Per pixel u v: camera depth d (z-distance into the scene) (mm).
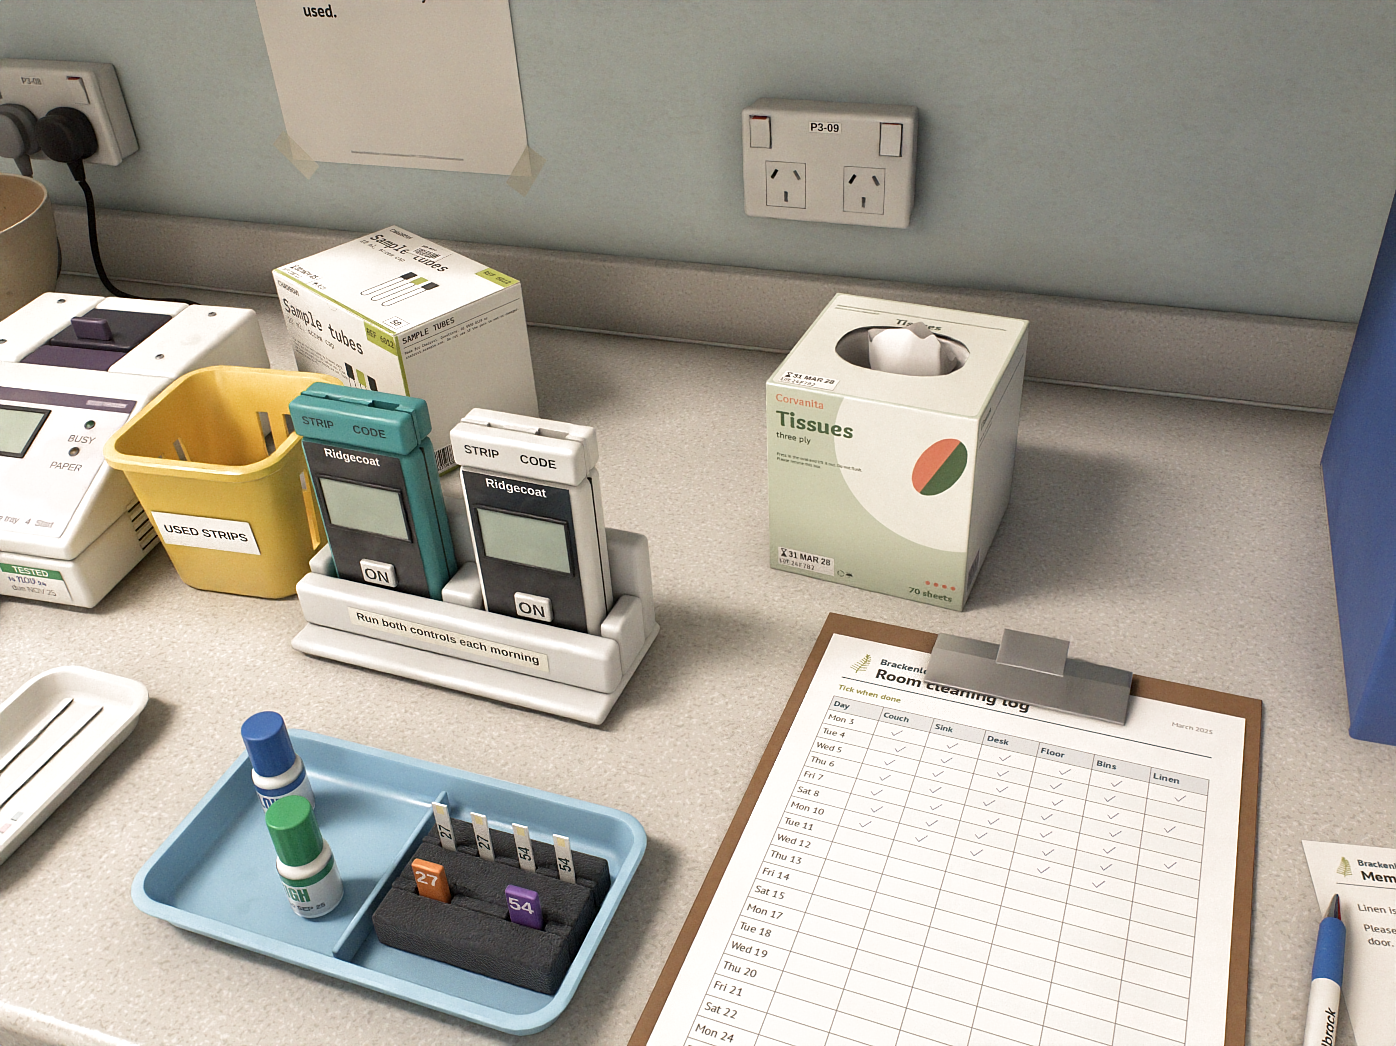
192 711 678
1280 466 812
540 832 594
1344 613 674
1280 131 788
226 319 852
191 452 776
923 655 680
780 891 561
